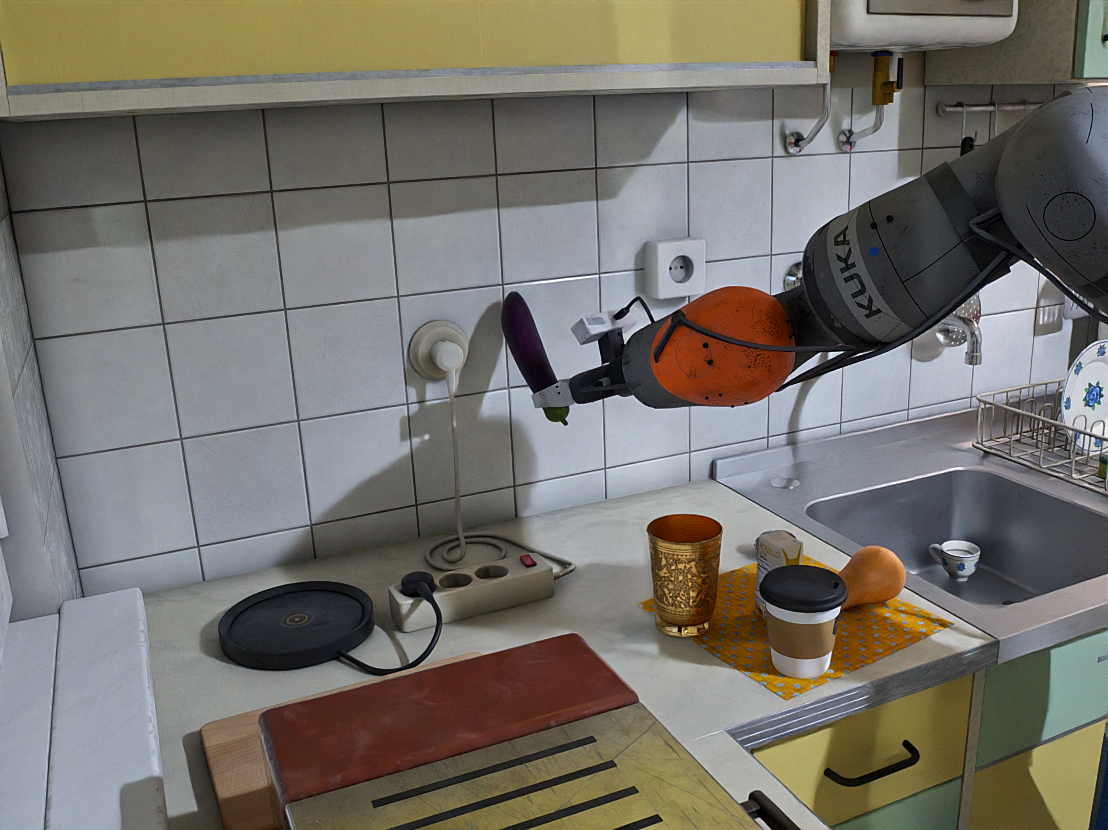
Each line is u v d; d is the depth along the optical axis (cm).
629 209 145.4
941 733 114.5
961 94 164.8
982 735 118.1
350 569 135.3
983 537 162.6
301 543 137.8
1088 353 159.4
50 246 116.1
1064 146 75.6
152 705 82.1
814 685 103.4
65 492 123.6
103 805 69.0
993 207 89.3
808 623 101.4
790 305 112.2
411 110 129.3
